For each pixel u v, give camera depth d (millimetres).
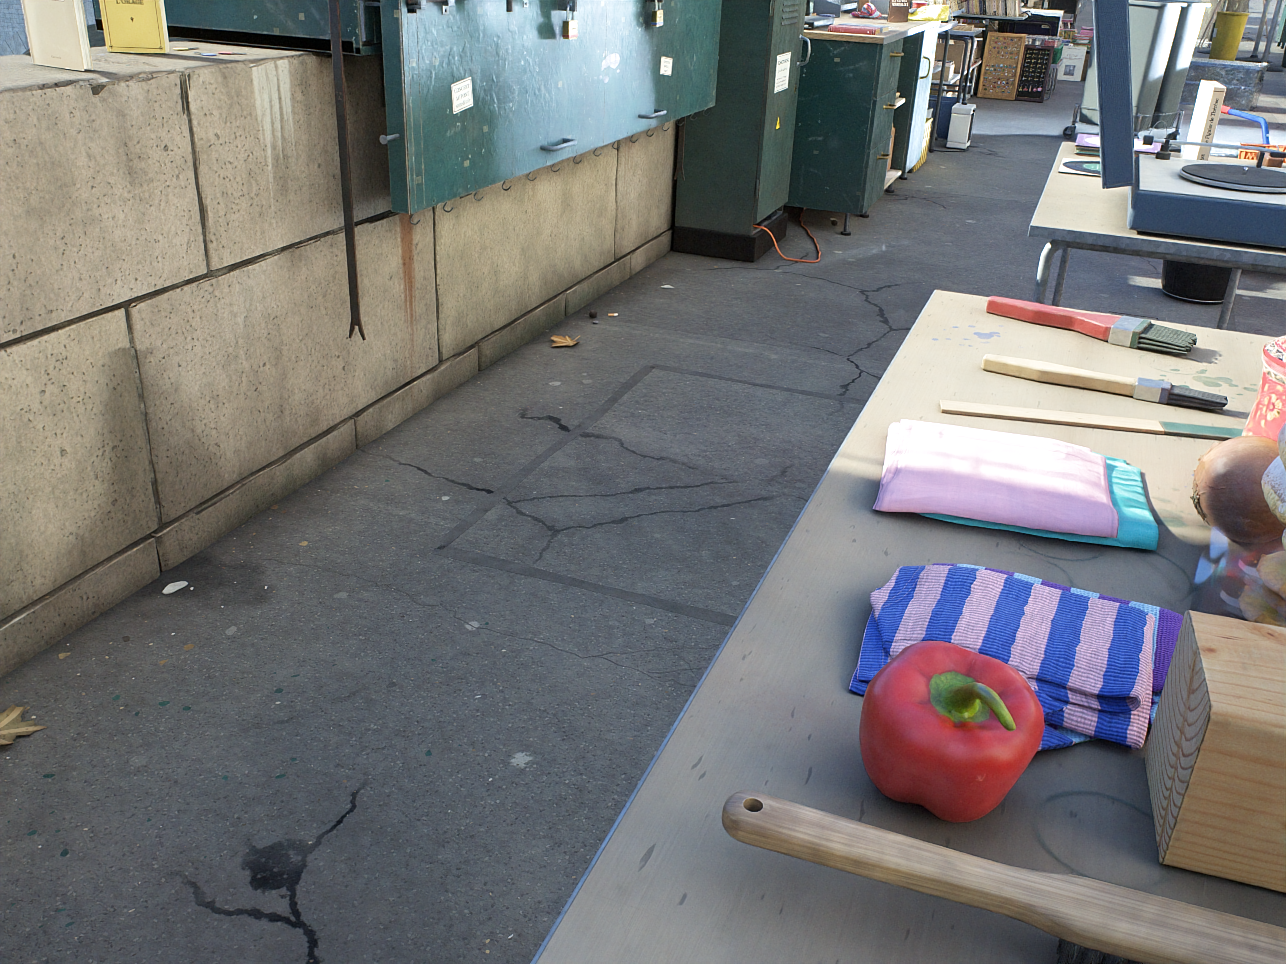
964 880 460
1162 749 555
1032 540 804
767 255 4512
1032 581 701
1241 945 436
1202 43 15365
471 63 2464
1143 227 1862
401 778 1674
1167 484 899
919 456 889
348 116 2438
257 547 2265
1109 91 1803
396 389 2845
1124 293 4231
